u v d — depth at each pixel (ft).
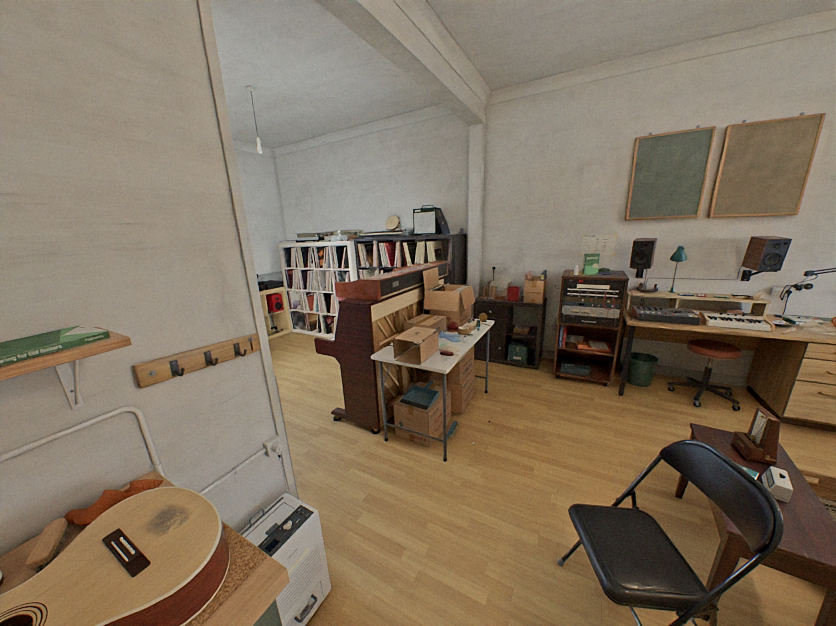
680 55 8.332
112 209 2.681
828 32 7.035
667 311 8.771
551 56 8.601
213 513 2.204
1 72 2.073
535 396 9.653
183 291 3.249
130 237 2.813
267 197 16.782
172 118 2.993
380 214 14.490
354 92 10.341
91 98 2.484
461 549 5.112
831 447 6.843
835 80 7.179
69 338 2.143
